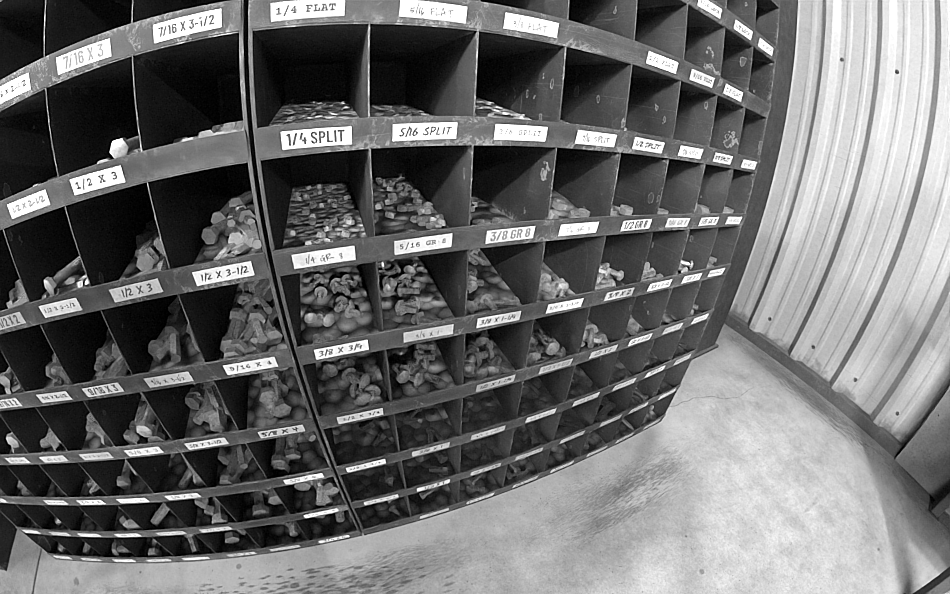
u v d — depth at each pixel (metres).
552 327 0.633
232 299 0.472
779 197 1.096
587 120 0.452
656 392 0.788
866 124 0.677
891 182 0.648
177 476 0.430
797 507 0.627
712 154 0.476
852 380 0.874
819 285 0.992
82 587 0.325
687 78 0.391
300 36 0.262
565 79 0.470
